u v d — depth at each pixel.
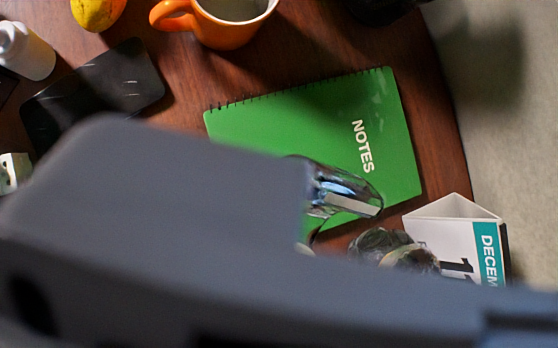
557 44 0.281
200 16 0.311
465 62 0.420
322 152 0.418
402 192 0.442
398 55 0.447
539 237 0.380
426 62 0.456
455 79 0.450
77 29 0.364
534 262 0.396
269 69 0.414
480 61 0.395
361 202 0.125
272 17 0.412
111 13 0.334
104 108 0.368
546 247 0.371
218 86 0.403
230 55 0.404
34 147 0.352
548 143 0.334
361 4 0.398
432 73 0.459
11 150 0.353
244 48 0.407
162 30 0.348
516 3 0.310
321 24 0.424
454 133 0.469
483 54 0.386
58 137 0.358
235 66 0.405
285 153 0.409
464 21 0.394
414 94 0.454
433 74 0.459
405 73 0.450
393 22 0.433
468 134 0.461
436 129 0.463
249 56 0.408
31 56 0.293
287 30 0.416
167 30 0.353
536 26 0.298
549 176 0.344
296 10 0.417
